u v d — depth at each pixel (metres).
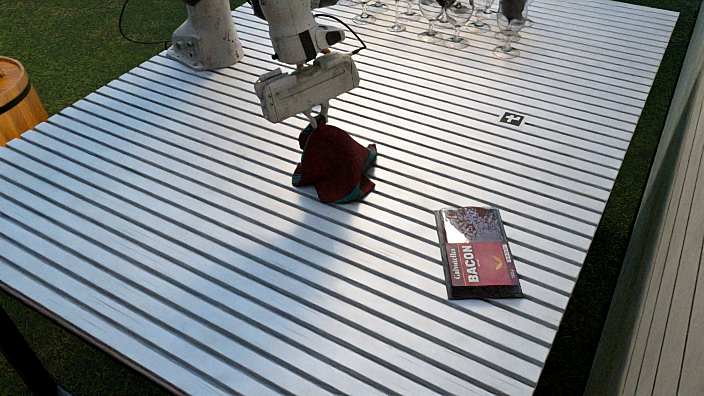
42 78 3.409
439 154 1.243
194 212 1.131
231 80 1.509
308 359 0.871
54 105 3.177
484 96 1.413
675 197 1.181
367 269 1.010
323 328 0.913
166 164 1.246
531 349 0.873
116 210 1.139
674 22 1.684
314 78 1.073
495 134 1.297
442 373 0.847
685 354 0.574
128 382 1.875
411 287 0.975
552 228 1.065
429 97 1.424
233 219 1.109
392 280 0.991
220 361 0.874
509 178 1.176
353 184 1.121
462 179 1.178
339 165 1.149
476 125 1.321
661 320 0.797
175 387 0.847
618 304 1.672
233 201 1.149
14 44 3.760
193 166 1.248
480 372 0.846
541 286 0.975
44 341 2.005
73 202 1.161
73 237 1.085
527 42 1.619
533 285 0.965
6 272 1.024
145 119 1.382
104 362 1.934
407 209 1.115
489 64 1.539
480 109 1.370
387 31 1.697
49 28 3.929
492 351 0.872
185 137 1.334
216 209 1.132
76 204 1.156
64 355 1.960
